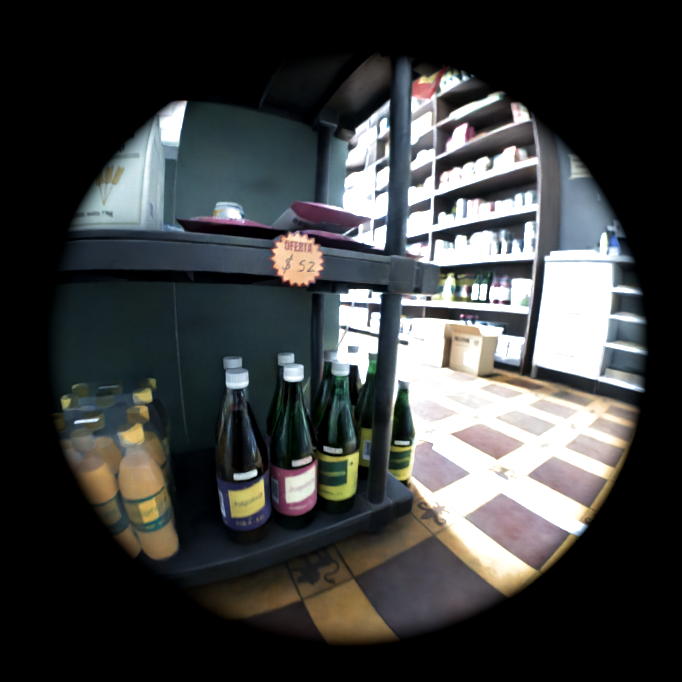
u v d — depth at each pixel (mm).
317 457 483
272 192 669
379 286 441
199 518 449
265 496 412
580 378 1524
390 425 490
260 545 408
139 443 320
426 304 2563
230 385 374
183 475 564
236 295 677
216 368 686
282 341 760
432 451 852
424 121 2433
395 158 399
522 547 470
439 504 614
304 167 695
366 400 571
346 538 511
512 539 495
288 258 334
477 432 985
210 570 359
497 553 464
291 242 332
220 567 366
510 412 1175
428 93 565
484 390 1481
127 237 247
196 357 656
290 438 417
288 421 420
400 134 390
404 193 409
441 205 2453
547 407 1234
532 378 1755
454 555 469
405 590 400
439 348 1979
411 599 382
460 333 1863
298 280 346
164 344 614
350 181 3663
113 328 552
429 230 2464
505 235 1936
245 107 562
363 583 414
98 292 523
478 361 1741
